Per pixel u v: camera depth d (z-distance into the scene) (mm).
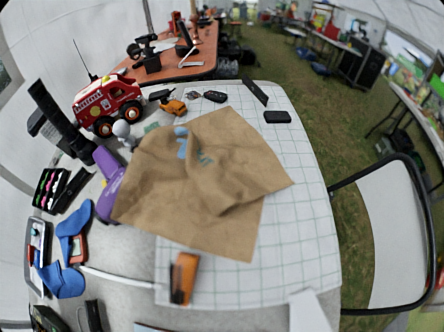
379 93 2096
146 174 224
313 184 244
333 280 160
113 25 477
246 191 209
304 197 234
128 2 486
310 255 187
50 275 128
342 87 1893
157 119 332
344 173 1083
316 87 1776
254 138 289
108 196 194
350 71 1791
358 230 836
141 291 161
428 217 124
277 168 257
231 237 204
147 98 384
